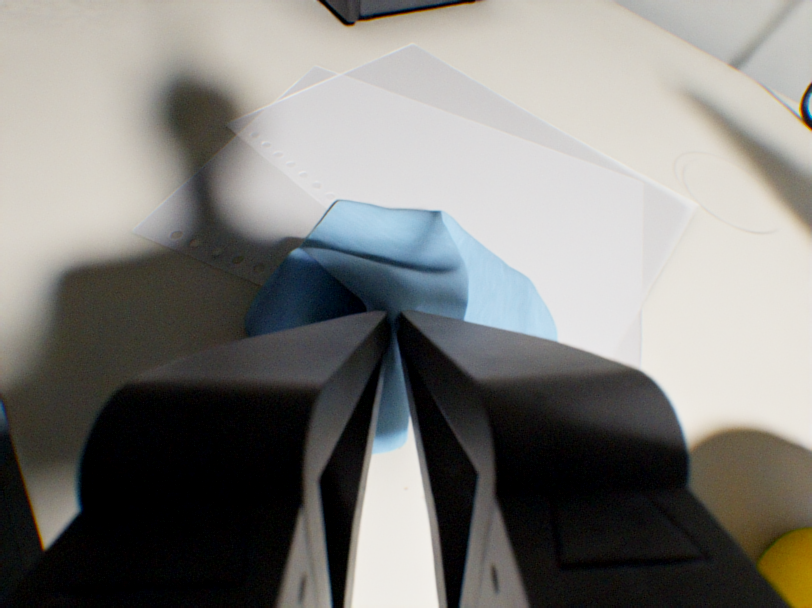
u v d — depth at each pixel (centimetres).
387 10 28.7
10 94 19.6
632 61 32.4
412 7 29.8
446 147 22.4
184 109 20.9
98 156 18.2
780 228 22.8
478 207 20.0
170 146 19.2
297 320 13.0
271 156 19.8
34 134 18.3
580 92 28.2
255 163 19.4
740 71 36.0
